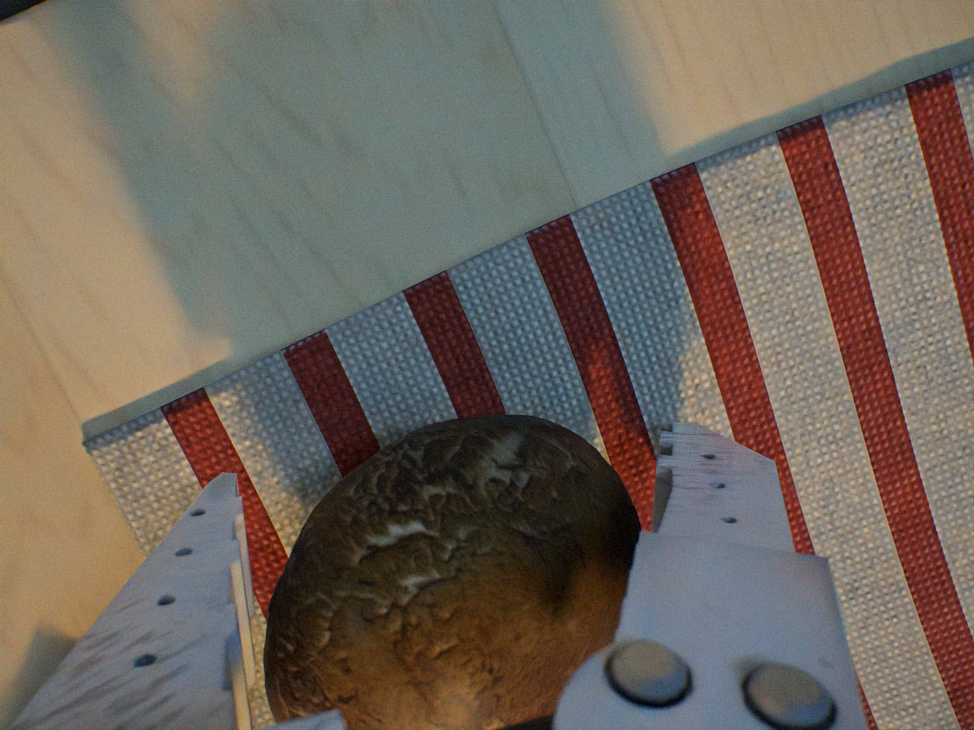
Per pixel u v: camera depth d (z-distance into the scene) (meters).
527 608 0.098
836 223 0.135
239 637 0.084
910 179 0.134
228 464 0.135
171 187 0.130
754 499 0.105
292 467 0.136
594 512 0.108
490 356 0.135
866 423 0.141
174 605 0.086
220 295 0.132
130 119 0.128
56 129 0.127
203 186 0.130
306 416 0.135
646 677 0.058
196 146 0.129
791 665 0.059
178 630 0.081
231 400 0.134
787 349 0.138
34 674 0.140
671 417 0.139
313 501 0.137
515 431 0.112
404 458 0.106
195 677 0.074
